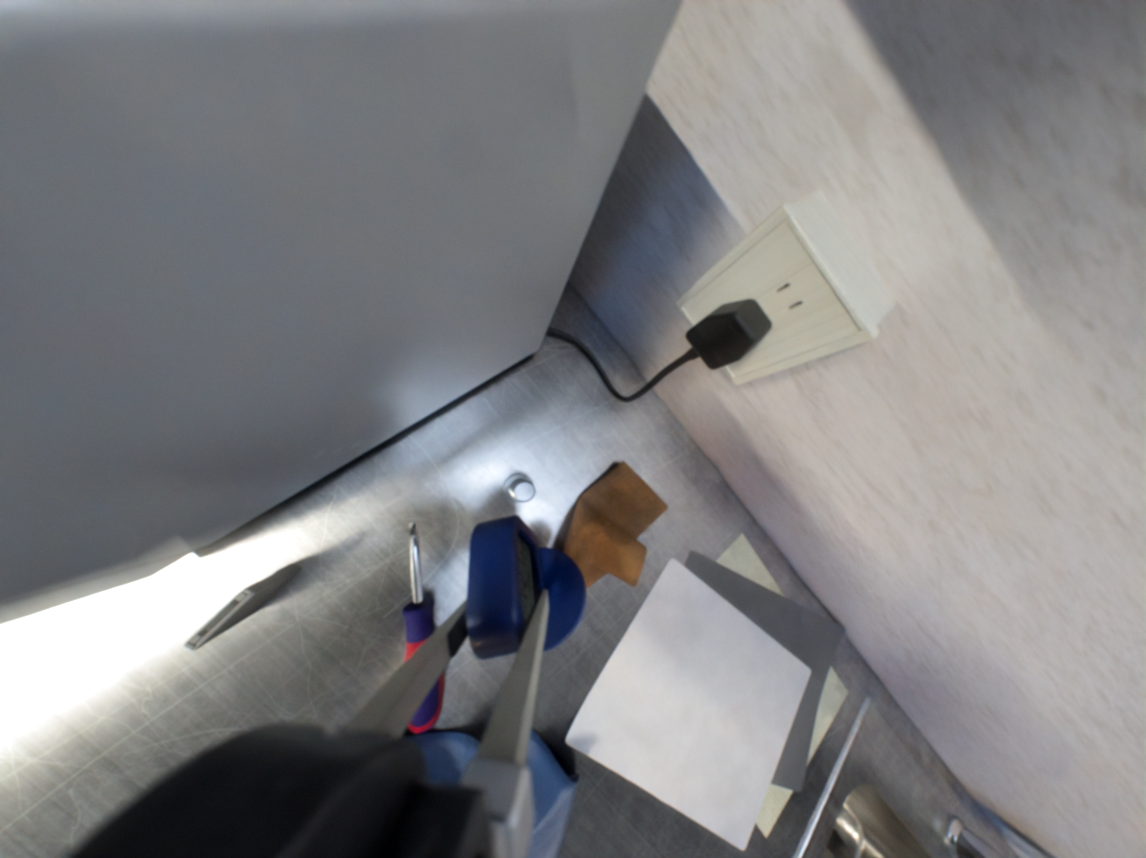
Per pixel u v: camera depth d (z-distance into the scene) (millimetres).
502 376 312
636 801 288
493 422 301
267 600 222
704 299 196
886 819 435
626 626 313
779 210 137
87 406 74
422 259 101
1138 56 86
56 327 57
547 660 282
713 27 143
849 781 372
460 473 284
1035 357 135
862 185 140
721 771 320
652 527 341
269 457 154
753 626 363
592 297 347
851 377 197
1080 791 280
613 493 319
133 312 63
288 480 196
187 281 64
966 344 148
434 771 234
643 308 297
